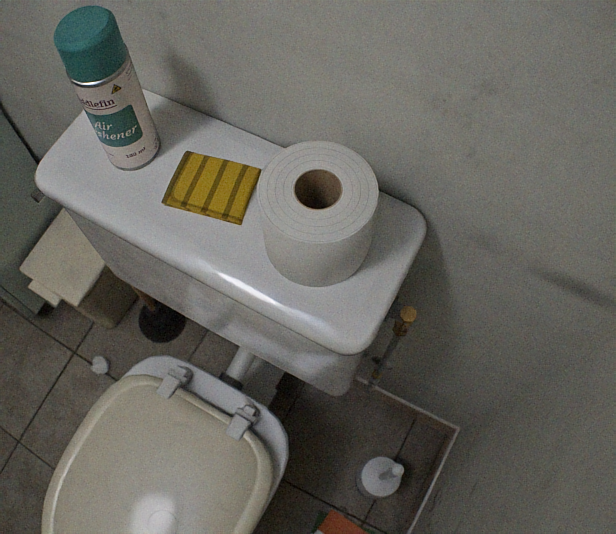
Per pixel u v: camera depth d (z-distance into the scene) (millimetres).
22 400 1424
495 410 1059
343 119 552
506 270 631
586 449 545
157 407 971
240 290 568
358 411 1423
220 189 606
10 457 1356
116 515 886
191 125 654
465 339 855
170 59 609
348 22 437
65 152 641
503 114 436
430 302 808
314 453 1378
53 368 1465
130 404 974
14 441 1374
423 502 1246
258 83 570
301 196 538
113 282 1376
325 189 535
